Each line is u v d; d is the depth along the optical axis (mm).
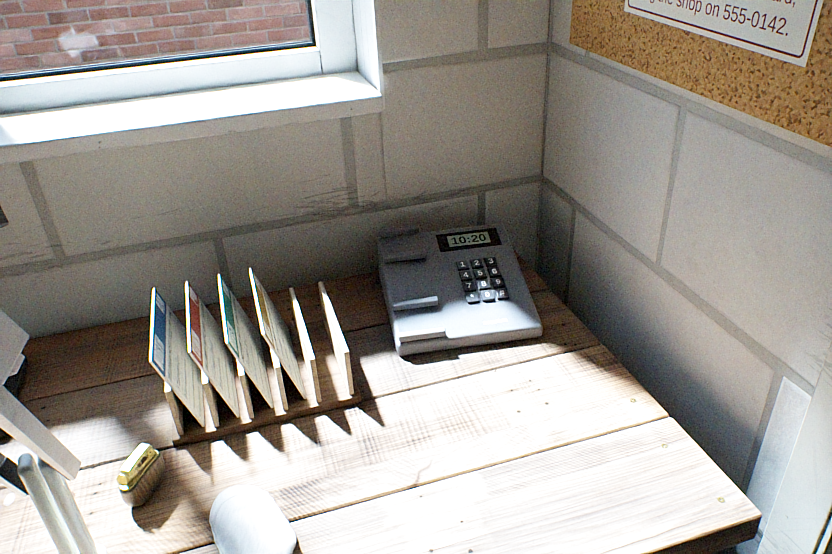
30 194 835
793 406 632
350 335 886
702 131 679
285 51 973
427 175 986
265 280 992
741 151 633
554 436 713
